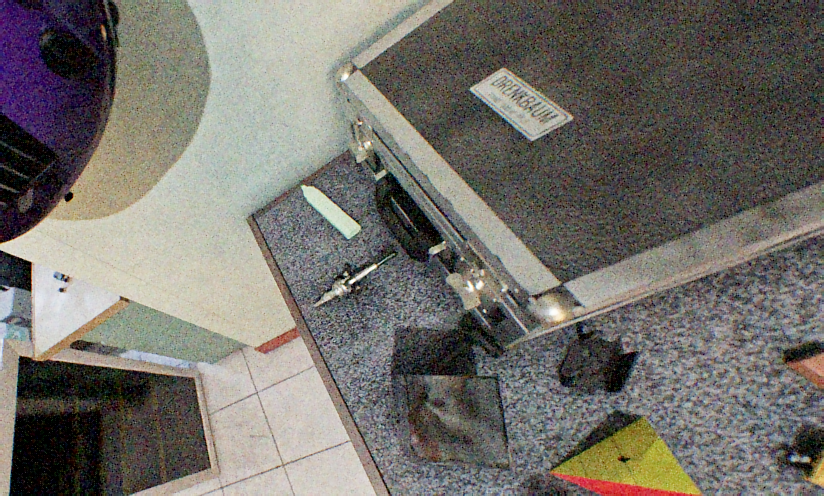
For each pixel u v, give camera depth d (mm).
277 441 1205
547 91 256
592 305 209
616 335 294
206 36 319
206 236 581
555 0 274
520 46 277
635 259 202
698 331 271
